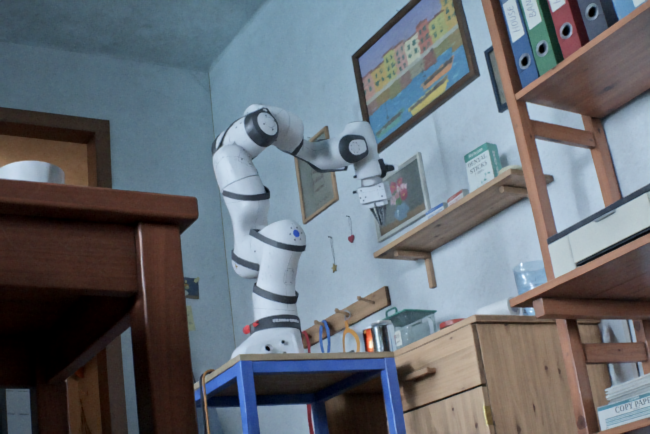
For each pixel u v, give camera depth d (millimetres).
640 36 1998
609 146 2387
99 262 667
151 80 4484
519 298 1930
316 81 3740
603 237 1893
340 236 3493
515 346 2165
